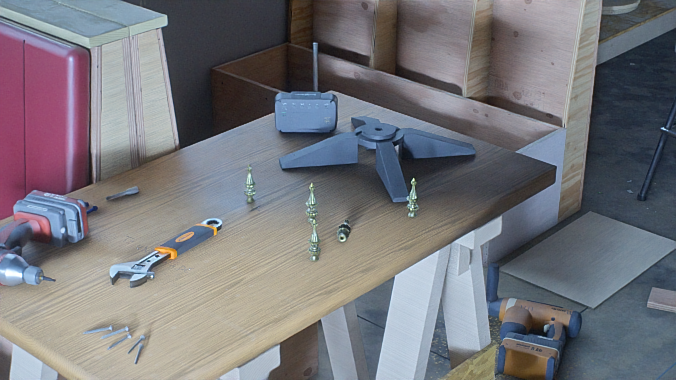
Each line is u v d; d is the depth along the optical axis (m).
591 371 3.128
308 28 4.507
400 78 4.129
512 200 2.288
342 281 1.966
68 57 2.232
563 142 3.745
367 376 2.947
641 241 3.762
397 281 2.332
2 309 1.882
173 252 2.018
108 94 2.308
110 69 2.294
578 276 3.562
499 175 2.339
